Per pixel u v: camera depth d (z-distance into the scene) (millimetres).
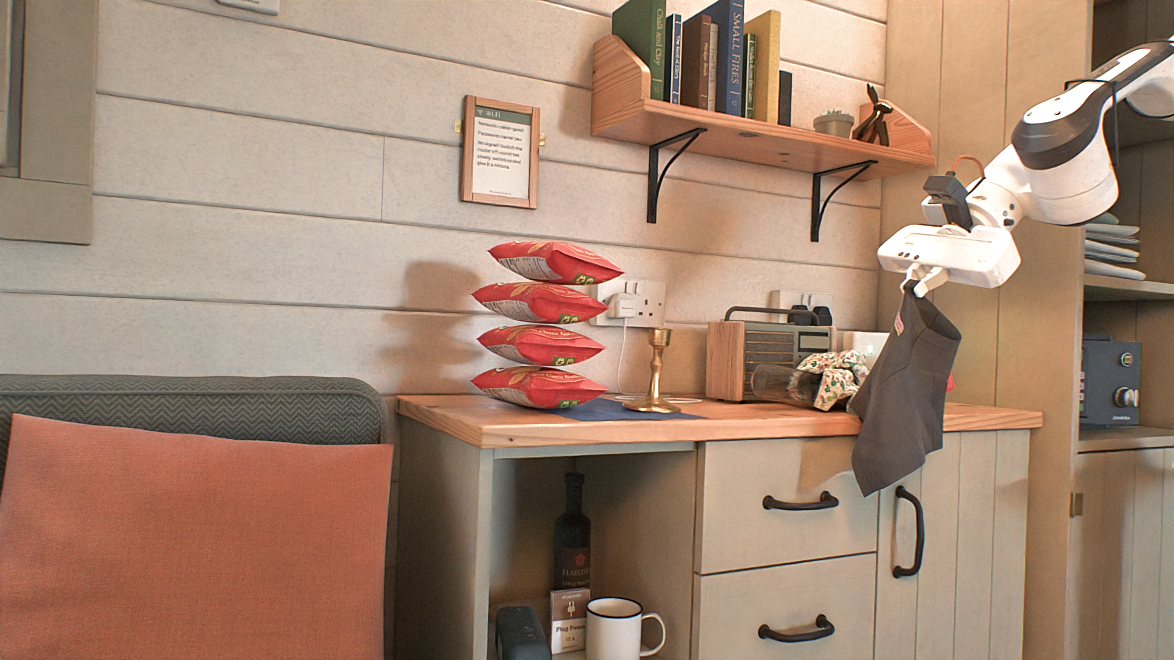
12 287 1027
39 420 821
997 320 1495
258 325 1165
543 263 1055
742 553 1082
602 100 1377
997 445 1333
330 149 1210
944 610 1277
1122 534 1434
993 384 1497
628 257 1460
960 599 1295
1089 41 1366
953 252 1074
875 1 1747
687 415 1079
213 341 1138
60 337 1052
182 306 1118
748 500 1085
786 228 1637
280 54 1174
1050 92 1415
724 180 1560
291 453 908
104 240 1073
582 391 1080
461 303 1311
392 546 1264
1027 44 1457
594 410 1106
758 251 1604
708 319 1547
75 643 710
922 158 1548
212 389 950
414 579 1164
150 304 1099
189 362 1124
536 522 1361
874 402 1073
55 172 1031
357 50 1226
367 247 1237
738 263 1579
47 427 815
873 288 1757
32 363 1038
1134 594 1456
